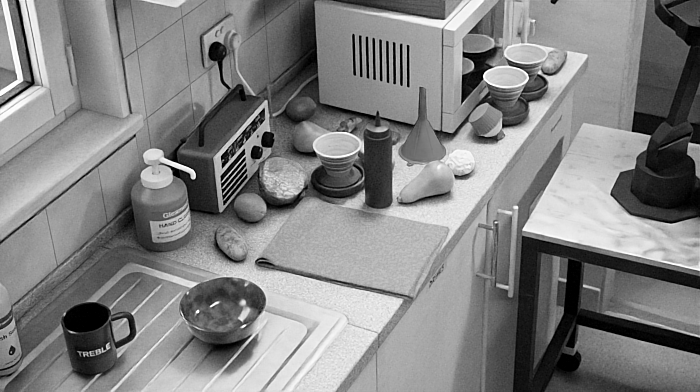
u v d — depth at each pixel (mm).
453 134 2607
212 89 2543
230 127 2379
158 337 2084
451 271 2415
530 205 2811
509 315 2874
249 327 2015
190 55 2437
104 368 2004
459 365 2617
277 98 2767
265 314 2126
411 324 2275
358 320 2097
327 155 2369
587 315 3156
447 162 2470
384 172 2333
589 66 3081
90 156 2188
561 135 2913
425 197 2408
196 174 2329
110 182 2292
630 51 3003
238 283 2112
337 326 2079
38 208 2088
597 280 3415
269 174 2375
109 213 2313
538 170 2802
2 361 1981
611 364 3299
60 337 2093
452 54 2479
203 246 2295
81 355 1978
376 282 2171
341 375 1982
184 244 2303
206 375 1999
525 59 2744
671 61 4509
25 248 2111
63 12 2213
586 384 3237
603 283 3406
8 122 2115
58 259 2204
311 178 2438
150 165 2401
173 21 2354
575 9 3018
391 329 2120
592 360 3315
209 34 2465
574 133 3204
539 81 2734
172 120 2433
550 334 3303
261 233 2324
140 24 2259
